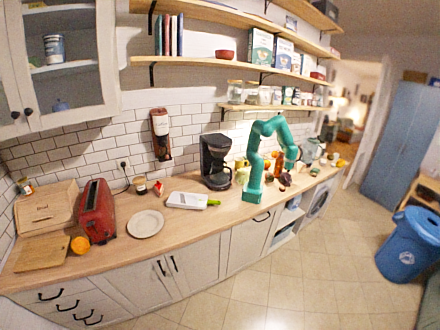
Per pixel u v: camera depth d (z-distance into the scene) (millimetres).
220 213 900
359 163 2604
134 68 786
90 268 519
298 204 1499
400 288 992
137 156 1027
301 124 1795
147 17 680
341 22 1909
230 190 1096
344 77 4786
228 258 1067
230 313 1050
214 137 1048
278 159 1188
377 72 4411
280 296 1166
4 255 420
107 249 619
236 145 1431
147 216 830
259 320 994
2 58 267
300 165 1289
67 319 561
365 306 949
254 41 928
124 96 828
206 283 1121
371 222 1875
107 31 437
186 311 1044
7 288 316
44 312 462
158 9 631
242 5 881
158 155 1087
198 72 988
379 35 1767
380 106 2131
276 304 1104
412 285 974
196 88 1033
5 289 309
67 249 555
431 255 763
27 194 598
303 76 1185
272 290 1221
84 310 602
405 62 1588
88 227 571
